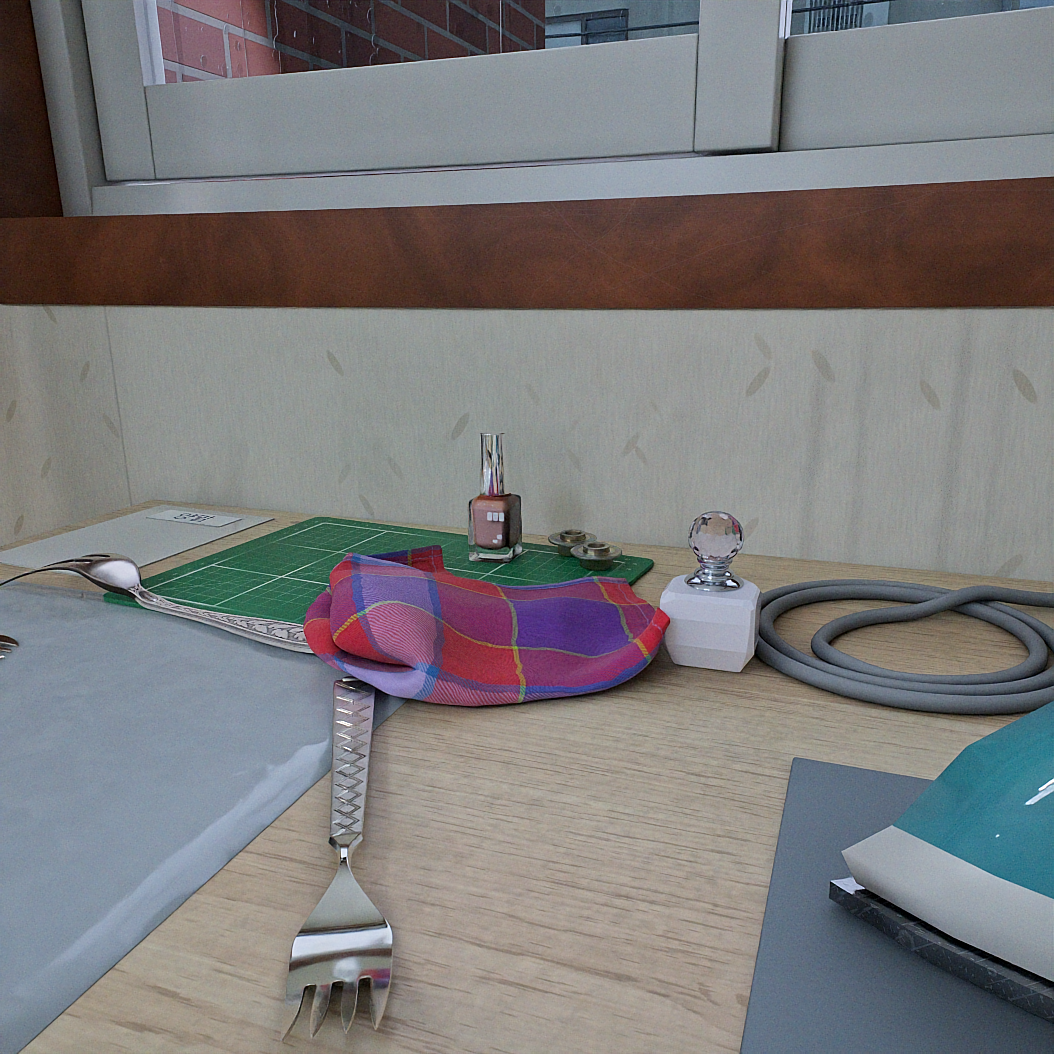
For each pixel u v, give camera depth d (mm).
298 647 400
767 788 297
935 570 520
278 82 704
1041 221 455
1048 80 566
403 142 681
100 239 654
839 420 518
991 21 568
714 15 588
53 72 748
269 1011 211
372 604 372
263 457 662
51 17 736
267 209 714
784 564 522
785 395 525
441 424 606
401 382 608
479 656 371
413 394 607
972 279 473
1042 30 561
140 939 234
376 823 281
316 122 701
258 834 276
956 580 492
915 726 337
